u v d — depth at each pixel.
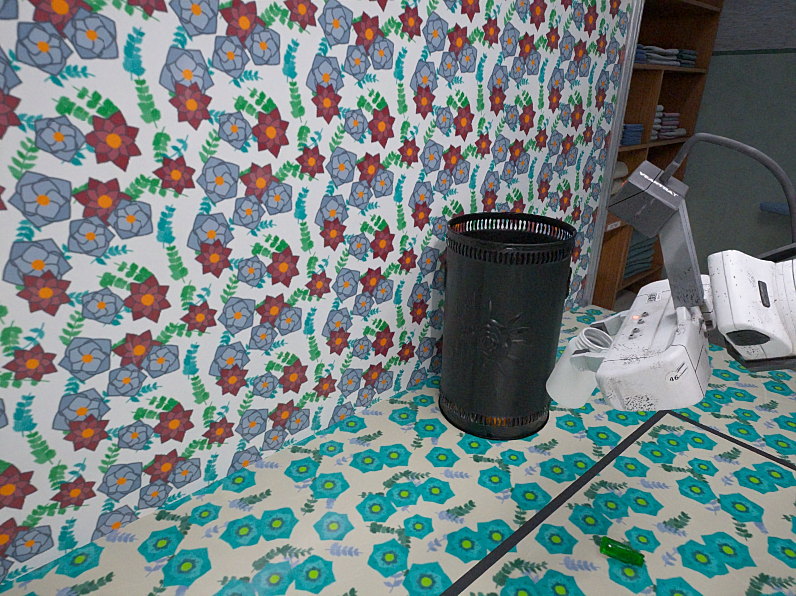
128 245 0.574
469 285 0.767
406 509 0.708
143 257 0.588
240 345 0.711
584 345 0.519
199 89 0.573
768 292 0.385
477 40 0.832
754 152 0.396
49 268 0.529
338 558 0.634
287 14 0.613
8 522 0.579
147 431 0.658
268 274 0.706
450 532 0.672
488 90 0.886
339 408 0.883
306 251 0.736
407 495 0.732
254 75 0.609
